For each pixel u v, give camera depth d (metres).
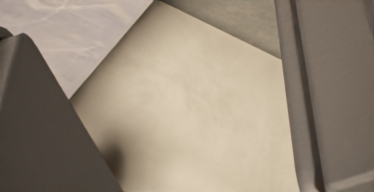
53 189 0.094
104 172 0.108
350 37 0.073
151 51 2.188
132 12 0.368
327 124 0.066
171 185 2.112
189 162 2.142
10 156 0.087
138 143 2.113
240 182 2.170
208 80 2.216
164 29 2.215
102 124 2.097
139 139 2.117
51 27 0.399
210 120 2.189
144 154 2.111
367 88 0.067
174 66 2.197
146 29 2.199
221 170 2.163
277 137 2.235
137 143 2.113
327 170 0.063
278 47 2.252
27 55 0.098
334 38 0.074
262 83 2.262
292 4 0.082
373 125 0.064
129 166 2.091
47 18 0.393
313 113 0.068
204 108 2.192
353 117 0.066
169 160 2.127
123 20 0.375
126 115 2.122
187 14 2.246
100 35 0.392
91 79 2.118
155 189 2.096
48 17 0.392
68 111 0.104
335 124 0.066
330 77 0.070
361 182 0.061
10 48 0.096
